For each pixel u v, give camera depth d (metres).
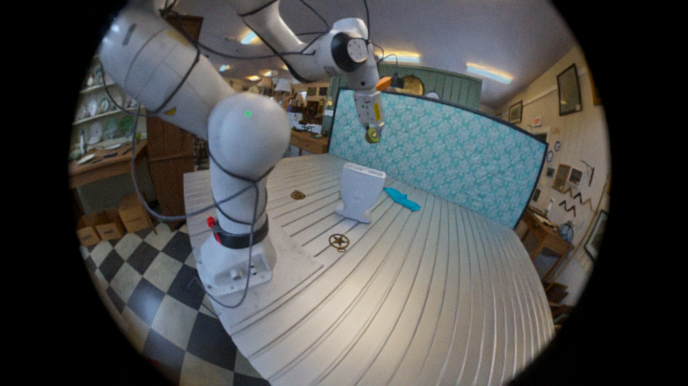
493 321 0.150
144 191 0.767
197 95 0.142
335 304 0.270
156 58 0.056
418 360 0.127
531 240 0.895
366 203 0.575
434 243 0.518
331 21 2.306
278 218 0.522
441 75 1.184
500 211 0.712
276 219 0.514
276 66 6.007
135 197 0.609
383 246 0.484
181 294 0.433
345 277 0.349
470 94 1.051
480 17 0.854
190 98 0.130
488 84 2.565
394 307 0.269
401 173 1.180
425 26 1.739
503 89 2.283
